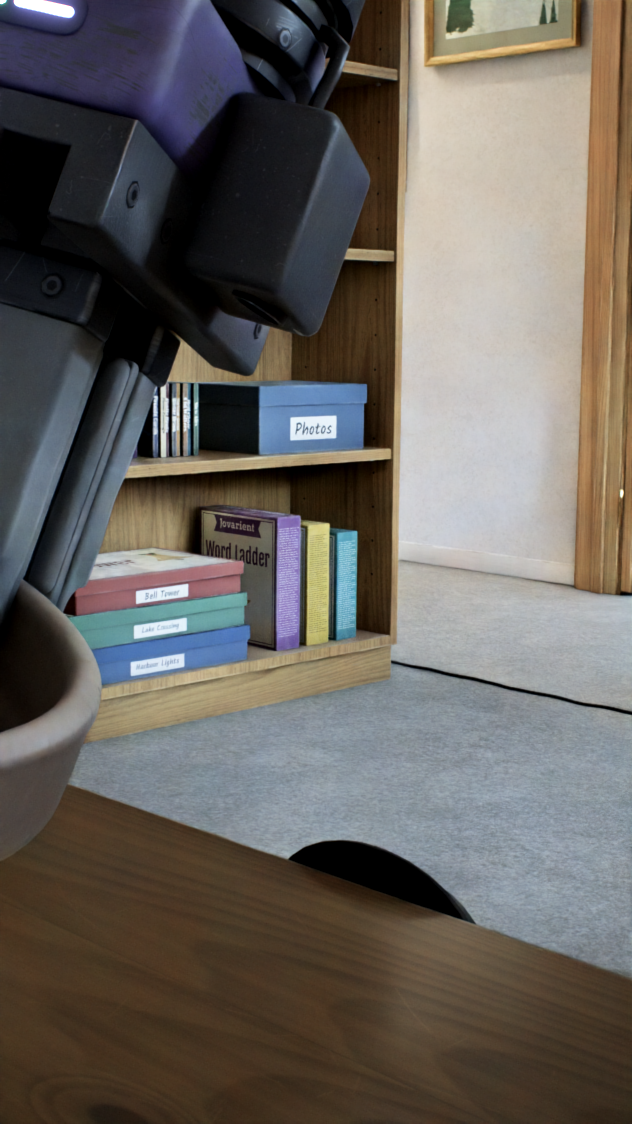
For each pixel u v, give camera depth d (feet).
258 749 8.404
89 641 8.445
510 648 11.104
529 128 13.732
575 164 13.433
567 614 12.438
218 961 1.577
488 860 6.699
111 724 8.590
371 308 9.849
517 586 13.748
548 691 9.810
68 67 0.891
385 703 9.454
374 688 9.840
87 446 1.041
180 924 1.673
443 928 1.670
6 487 0.954
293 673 9.501
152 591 8.723
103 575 8.587
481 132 14.100
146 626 8.700
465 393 14.495
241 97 0.980
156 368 1.071
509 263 14.013
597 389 13.290
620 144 12.920
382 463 9.901
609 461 13.271
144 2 0.886
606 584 13.403
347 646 9.726
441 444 14.751
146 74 0.885
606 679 10.161
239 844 1.932
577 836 7.027
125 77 0.882
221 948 1.610
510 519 14.261
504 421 14.209
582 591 13.525
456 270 14.441
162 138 0.920
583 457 13.451
